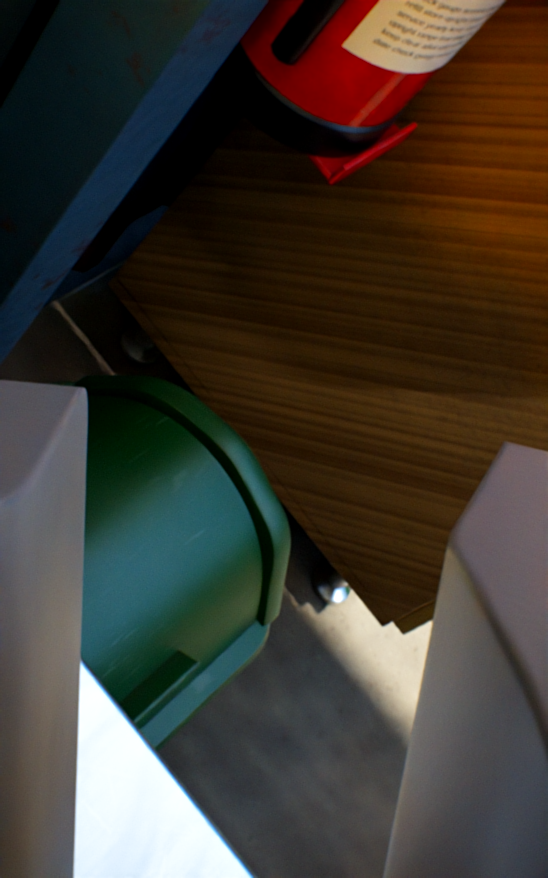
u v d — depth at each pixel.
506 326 1.126
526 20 0.977
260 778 1.395
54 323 1.504
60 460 0.090
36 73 0.790
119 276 1.416
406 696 1.533
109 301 1.555
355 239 1.184
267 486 0.939
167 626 0.879
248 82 0.866
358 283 1.208
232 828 1.356
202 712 1.393
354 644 1.527
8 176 0.855
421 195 1.115
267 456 1.409
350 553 1.401
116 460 0.897
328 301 1.242
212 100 1.263
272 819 1.382
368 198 1.152
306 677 1.476
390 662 1.542
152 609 0.866
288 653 1.477
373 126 0.894
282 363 1.323
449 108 1.056
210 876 0.409
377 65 0.827
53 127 0.804
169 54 0.716
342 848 1.409
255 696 1.433
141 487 0.888
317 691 1.475
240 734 1.405
